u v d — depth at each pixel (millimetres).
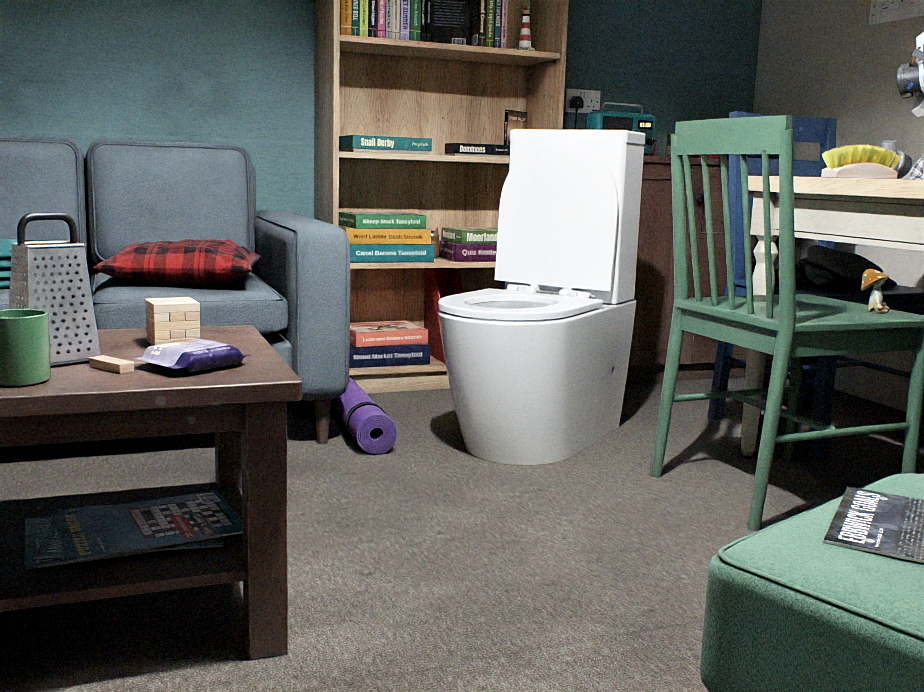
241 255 2350
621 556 1837
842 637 899
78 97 2877
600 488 2233
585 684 1372
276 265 2533
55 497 1674
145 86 2940
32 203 2605
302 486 2181
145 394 1261
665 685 1376
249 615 1395
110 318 2190
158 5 2911
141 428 1306
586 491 2209
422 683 1360
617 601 1642
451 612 1582
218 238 2791
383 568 1747
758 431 2785
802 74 3501
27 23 2790
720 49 3670
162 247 2337
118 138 2939
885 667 869
